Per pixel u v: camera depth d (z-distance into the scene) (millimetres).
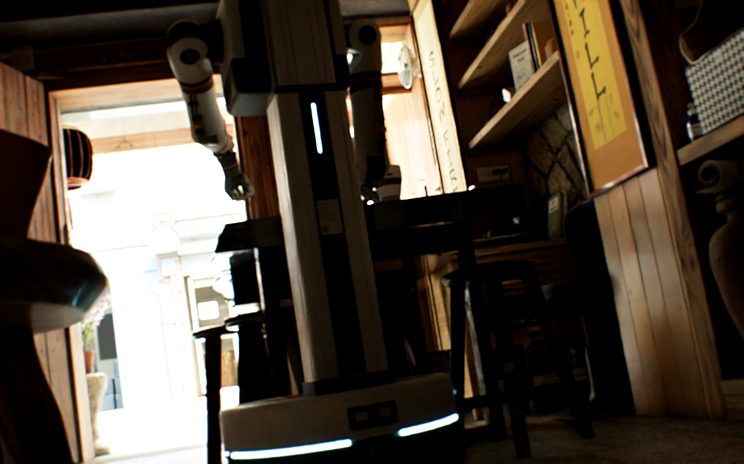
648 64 2307
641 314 2546
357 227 1751
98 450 4963
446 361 3145
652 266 2445
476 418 3430
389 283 2170
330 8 1974
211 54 1959
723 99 1979
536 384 3278
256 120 4815
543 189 3918
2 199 1026
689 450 1776
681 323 2319
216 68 4893
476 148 4114
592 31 2605
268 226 2310
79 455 4348
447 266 3608
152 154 7032
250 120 4814
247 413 1628
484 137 3930
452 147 4287
